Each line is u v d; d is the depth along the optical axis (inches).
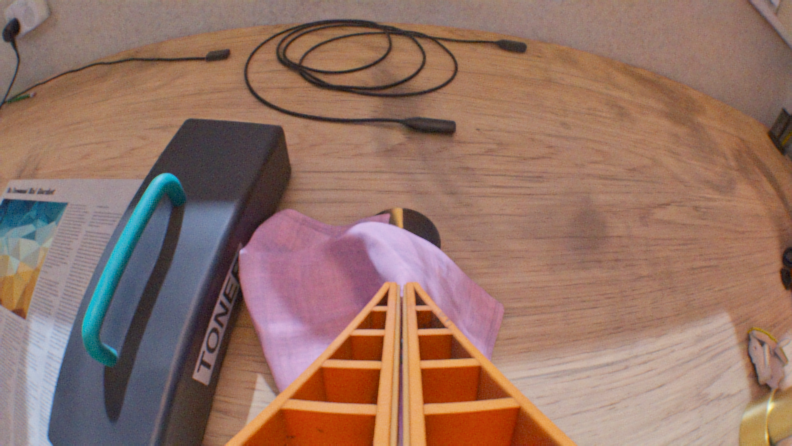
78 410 4.08
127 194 9.58
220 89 12.97
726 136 15.90
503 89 14.10
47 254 7.83
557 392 7.22
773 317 8.18
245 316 7.85
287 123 11.81
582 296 8.76
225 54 14.21
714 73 18.40
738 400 6.39
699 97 18.46
